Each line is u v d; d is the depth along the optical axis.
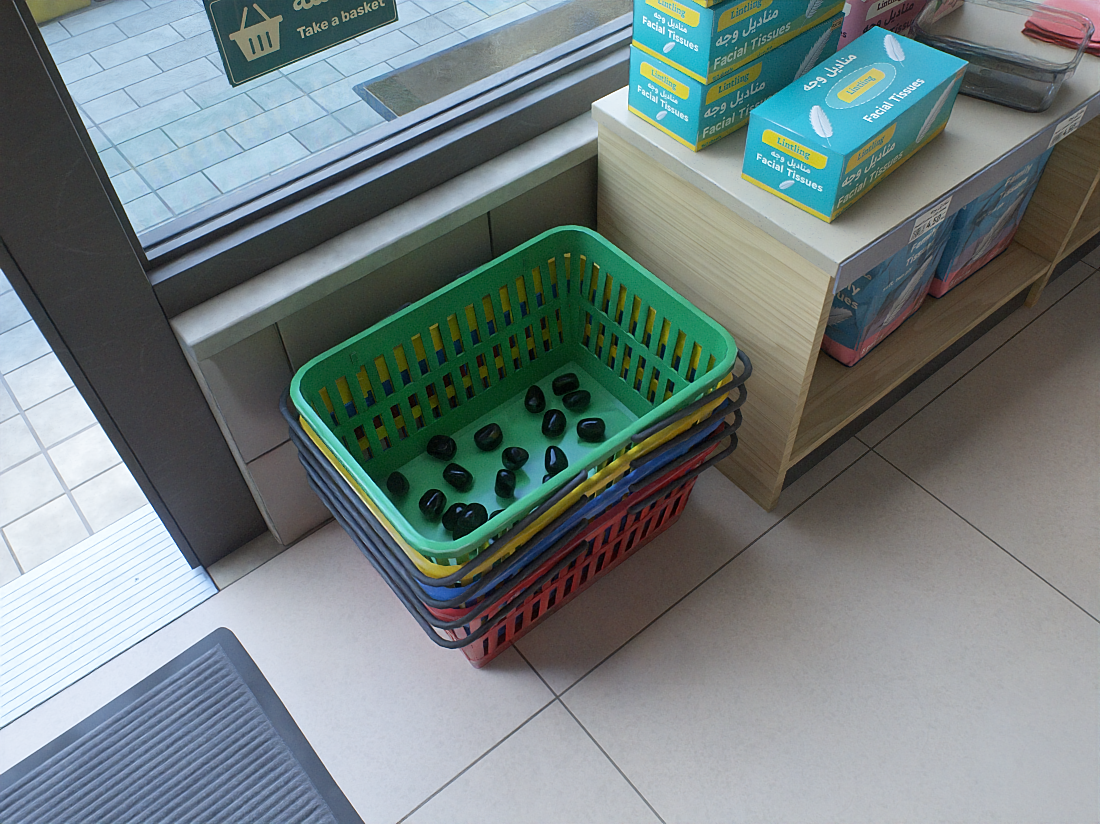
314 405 1.086
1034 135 1.086
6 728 1.172
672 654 1.205
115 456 1.440
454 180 1.164
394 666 1.207
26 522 1.368
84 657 1.227
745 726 1.143
